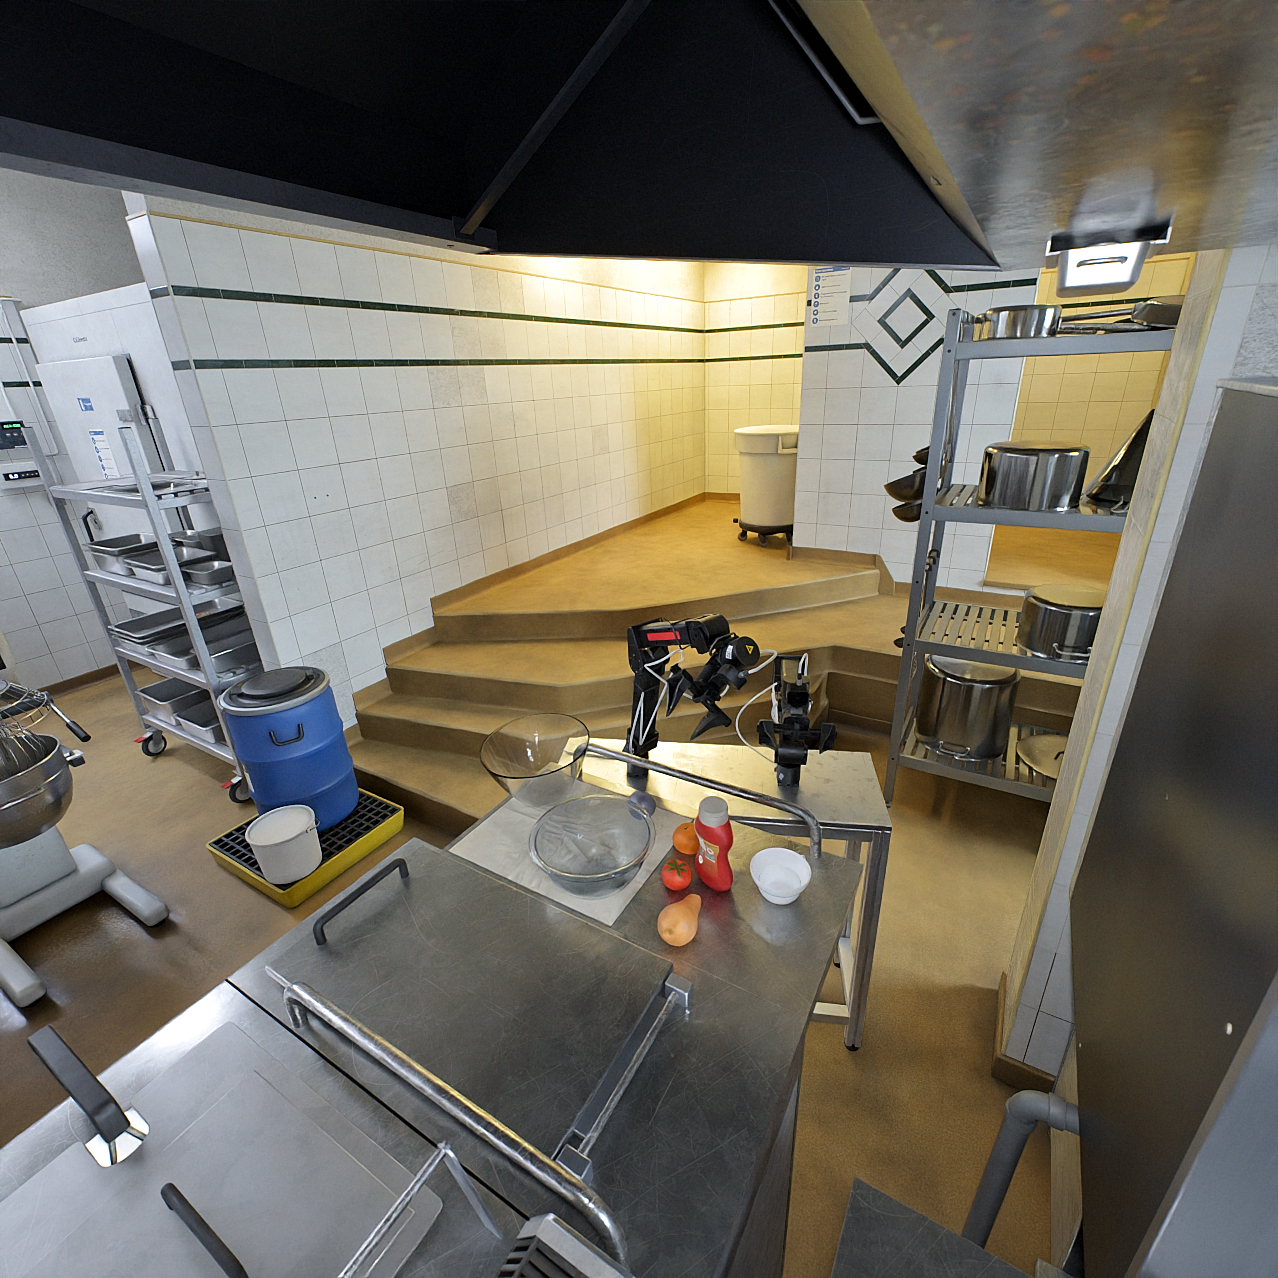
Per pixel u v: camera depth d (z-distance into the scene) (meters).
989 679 2.481
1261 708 0.612
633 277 4.548
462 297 3.269
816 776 1.665
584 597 3.612
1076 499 2.117
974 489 2.597
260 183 1.001
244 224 2.361
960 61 0.293
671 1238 0.710
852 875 1.205
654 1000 0.953
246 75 1.019
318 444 2.741
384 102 1.205
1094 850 1.212
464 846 1.324
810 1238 1.410
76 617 4.176
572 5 1.176
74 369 3.421
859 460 3.725
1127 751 1.106
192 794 3.076
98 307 3.222
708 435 5.927
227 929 2.291
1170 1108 0.641
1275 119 0.380
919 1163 1.533
